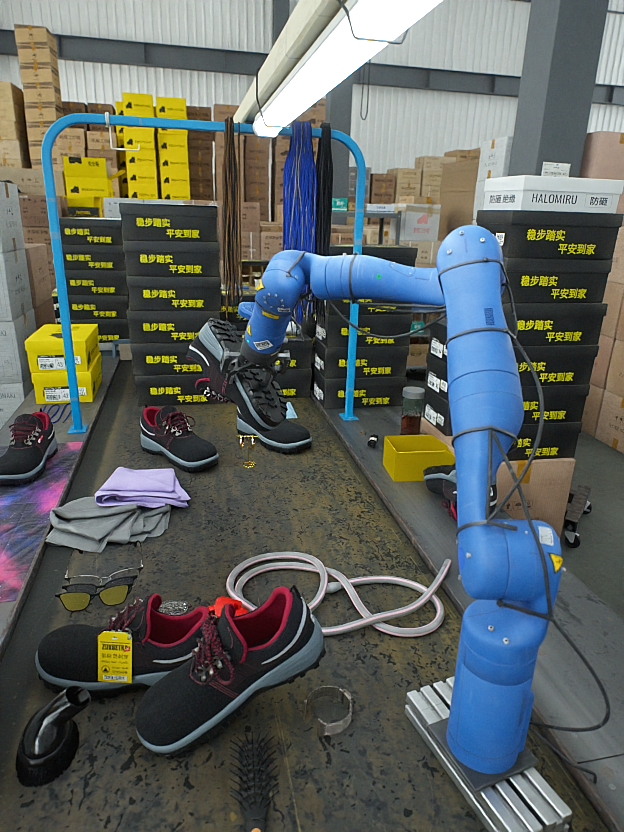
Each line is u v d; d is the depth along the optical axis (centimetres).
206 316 209.7
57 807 71.3
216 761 77.9
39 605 107.1
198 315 209.1
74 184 635.4
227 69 1379.3
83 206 637.9
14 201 283.3
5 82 847.5
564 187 150.7
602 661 97.8
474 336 74.3
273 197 1063.6
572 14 359.0
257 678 79.3
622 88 1600.1
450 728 75.2
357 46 77.7
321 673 93.3
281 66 106.7
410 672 94.1
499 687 67.7
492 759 71.4
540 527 65.1
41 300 321.1
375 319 211.5
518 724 70.5
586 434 417.5
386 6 59.4
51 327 231.7
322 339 218.6
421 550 126.8
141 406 216.1
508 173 418.5
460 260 79.1
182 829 69.2
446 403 191.0
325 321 211.2
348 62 83.1
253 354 111.2
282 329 105.2
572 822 71.4
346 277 89.4
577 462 368.4
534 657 67.6
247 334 108.9
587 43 366.8
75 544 125.0
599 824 71.3
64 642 88.6
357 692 89.8
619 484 339.2
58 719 75.4
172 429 166.6
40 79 858.0
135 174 924.2
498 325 74.7
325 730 81.4
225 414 210.7
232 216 176.2
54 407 212.3
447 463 162.1
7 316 270.8
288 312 97.9
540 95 377.7
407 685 91.5
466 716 71.3
